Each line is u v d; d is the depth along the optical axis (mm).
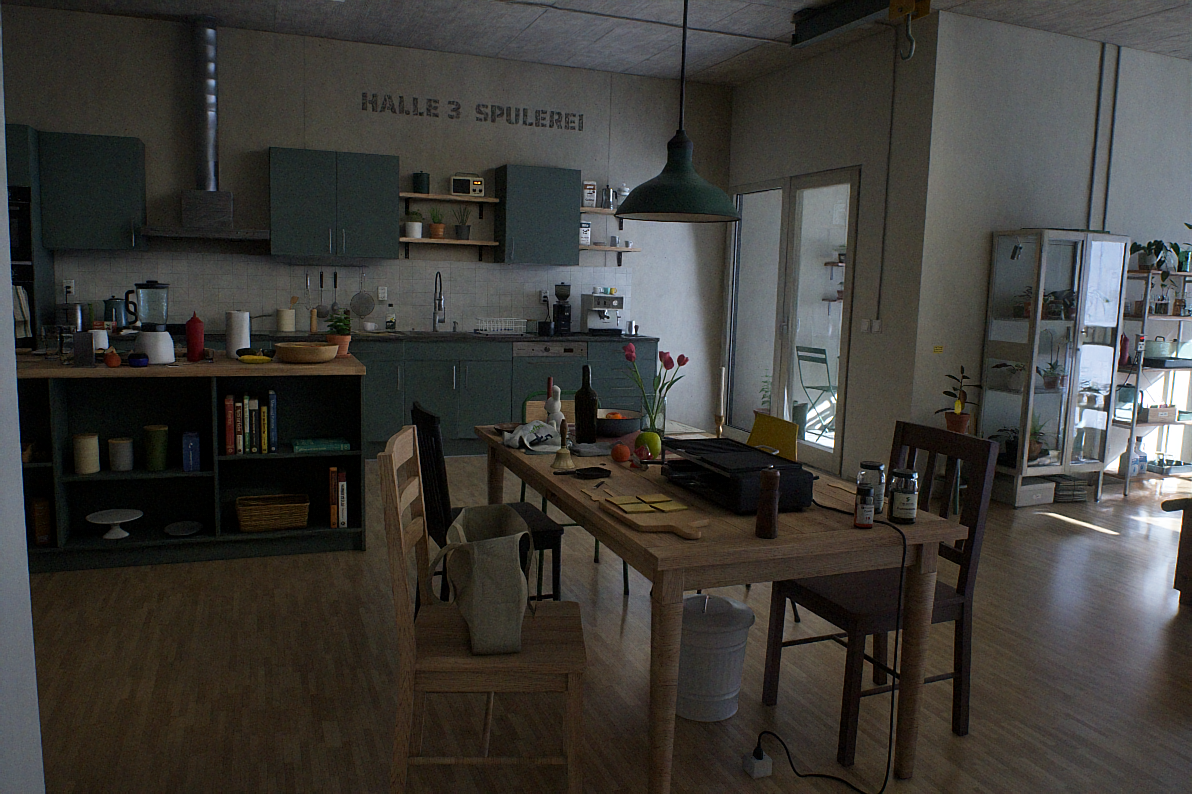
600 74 7185
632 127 7347
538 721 2706
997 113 5561
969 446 2655
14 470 1385
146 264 6162
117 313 5906
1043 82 5665
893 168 5728
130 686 2825
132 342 5671
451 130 6815
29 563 3812
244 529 4140
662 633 2074
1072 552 4641
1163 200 6210
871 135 5925
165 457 4000
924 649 2385
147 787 2274
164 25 6008
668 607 2069
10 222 5481
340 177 6235
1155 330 6353
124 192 5754
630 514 2263
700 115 7555
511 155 7011
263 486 4359
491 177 6977
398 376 6283
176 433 4181
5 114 5739
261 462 4340
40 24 5741
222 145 6246
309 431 4404
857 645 2456
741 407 8091
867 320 5999
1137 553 4651
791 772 2459
